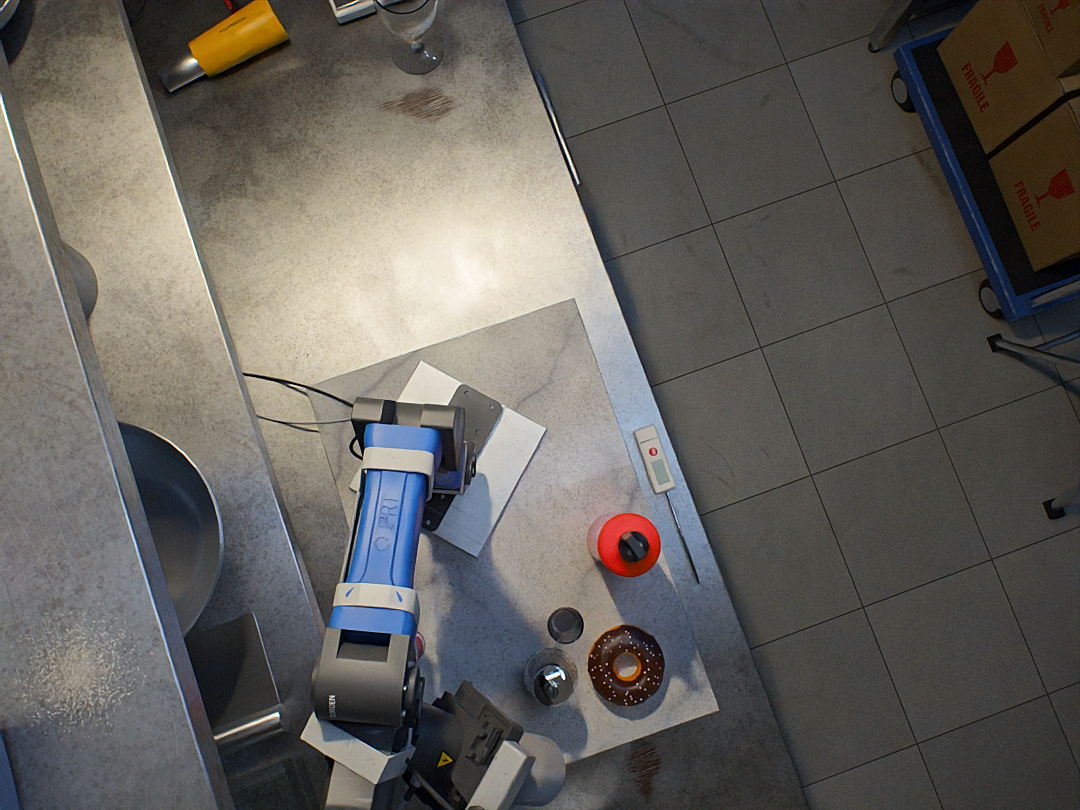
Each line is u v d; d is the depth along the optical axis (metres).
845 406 2.209
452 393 1.269
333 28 1.369
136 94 0.873
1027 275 2.077
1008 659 2.138
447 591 1.245
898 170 2.282
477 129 1.350
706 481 2.186
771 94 2.305
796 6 2.333
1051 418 2.207
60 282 0.527
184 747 0.492
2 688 0.496
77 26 0.881
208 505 0.778
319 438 1.294
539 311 1.293
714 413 2.206
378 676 0.695
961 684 2.131
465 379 1.281
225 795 0.504
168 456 0.779
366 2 1.340
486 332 1.289
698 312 2.236
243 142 1.346
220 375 0.840
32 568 0.504
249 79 1.358
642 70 2.311
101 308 0.847
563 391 1.279
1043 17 1.779
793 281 2.246
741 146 2.288
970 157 2.110
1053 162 1.895
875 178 2.279
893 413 2.207
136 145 0.866
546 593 1.245
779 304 2.239
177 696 0.496
